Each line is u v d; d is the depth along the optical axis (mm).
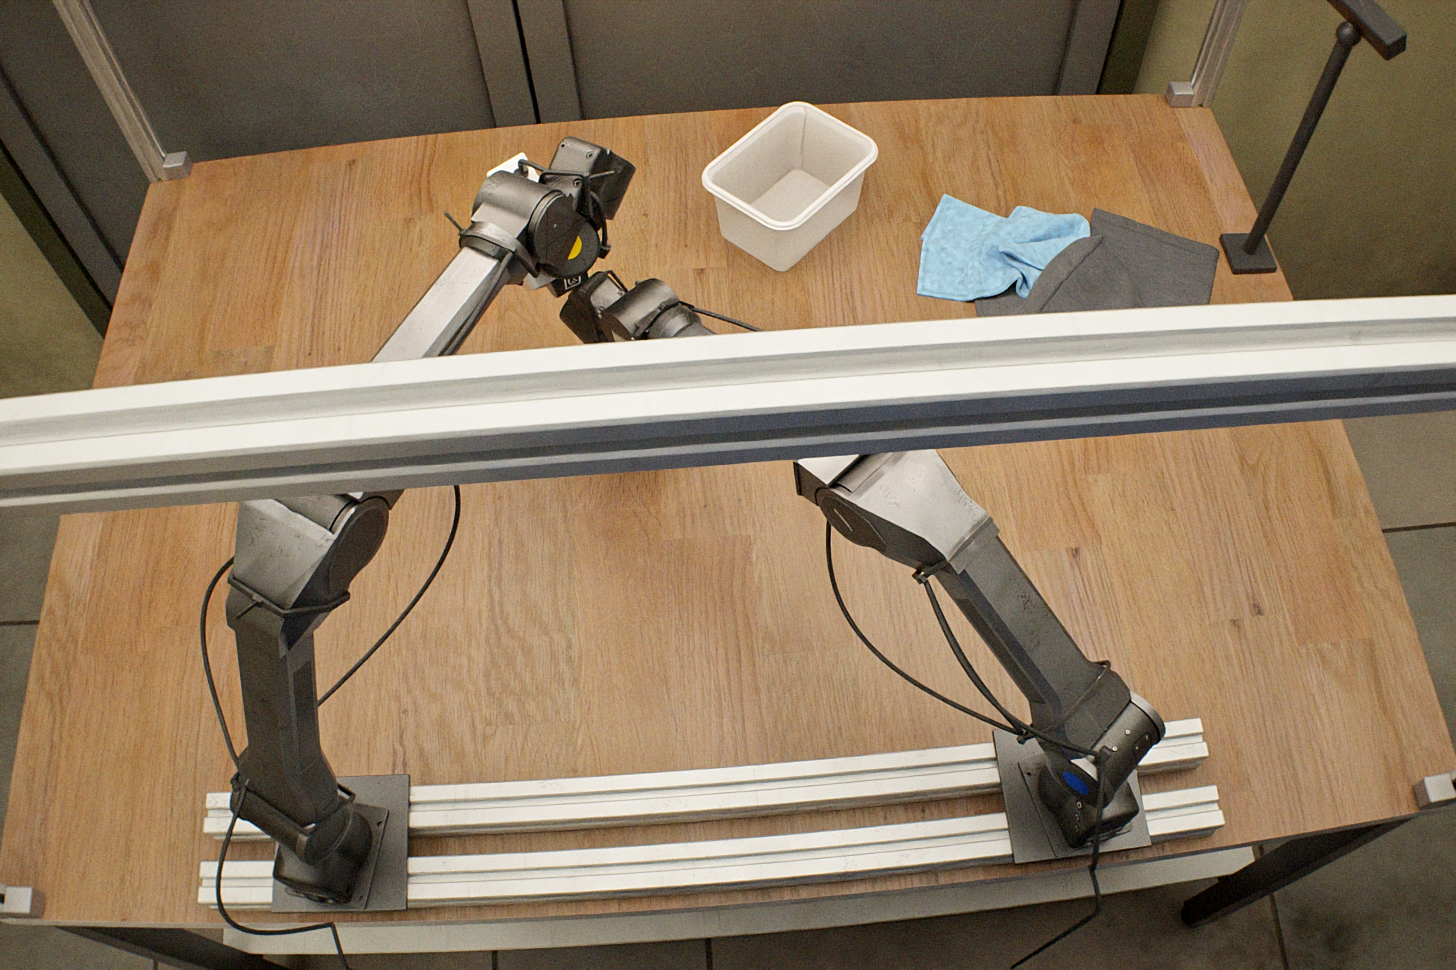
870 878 1036
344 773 1084
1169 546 1208
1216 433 1280
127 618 1165
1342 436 1278
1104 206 1457
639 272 1399
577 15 1523
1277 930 1719
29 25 1407
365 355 1340
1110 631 1159
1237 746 1094
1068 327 355
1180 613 1168
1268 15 1616
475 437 338
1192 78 1537
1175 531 1217
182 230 1450
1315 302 361
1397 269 2167
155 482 349
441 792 1036
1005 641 878
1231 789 1072
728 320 1013
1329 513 1227
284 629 750
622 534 1219
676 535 1218
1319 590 1179
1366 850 1777
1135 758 903
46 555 2065
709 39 1579
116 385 1322
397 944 1503
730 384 345
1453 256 2138
